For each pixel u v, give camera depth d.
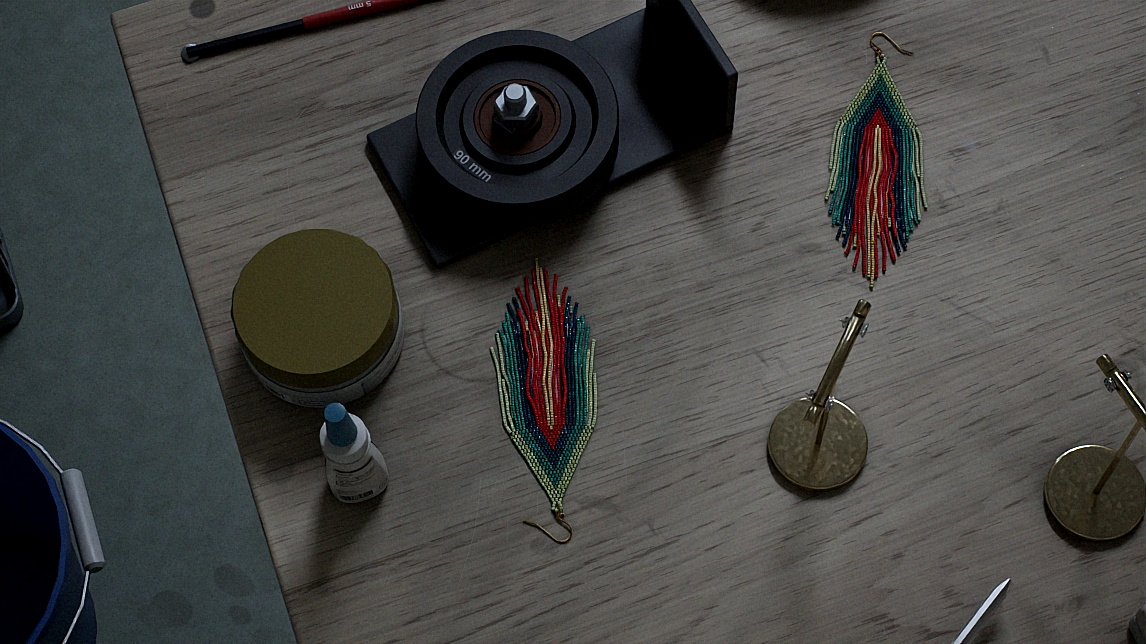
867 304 0.764
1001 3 0.926
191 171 0.901
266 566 1.711
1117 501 0.818
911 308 0.863
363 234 0.885
